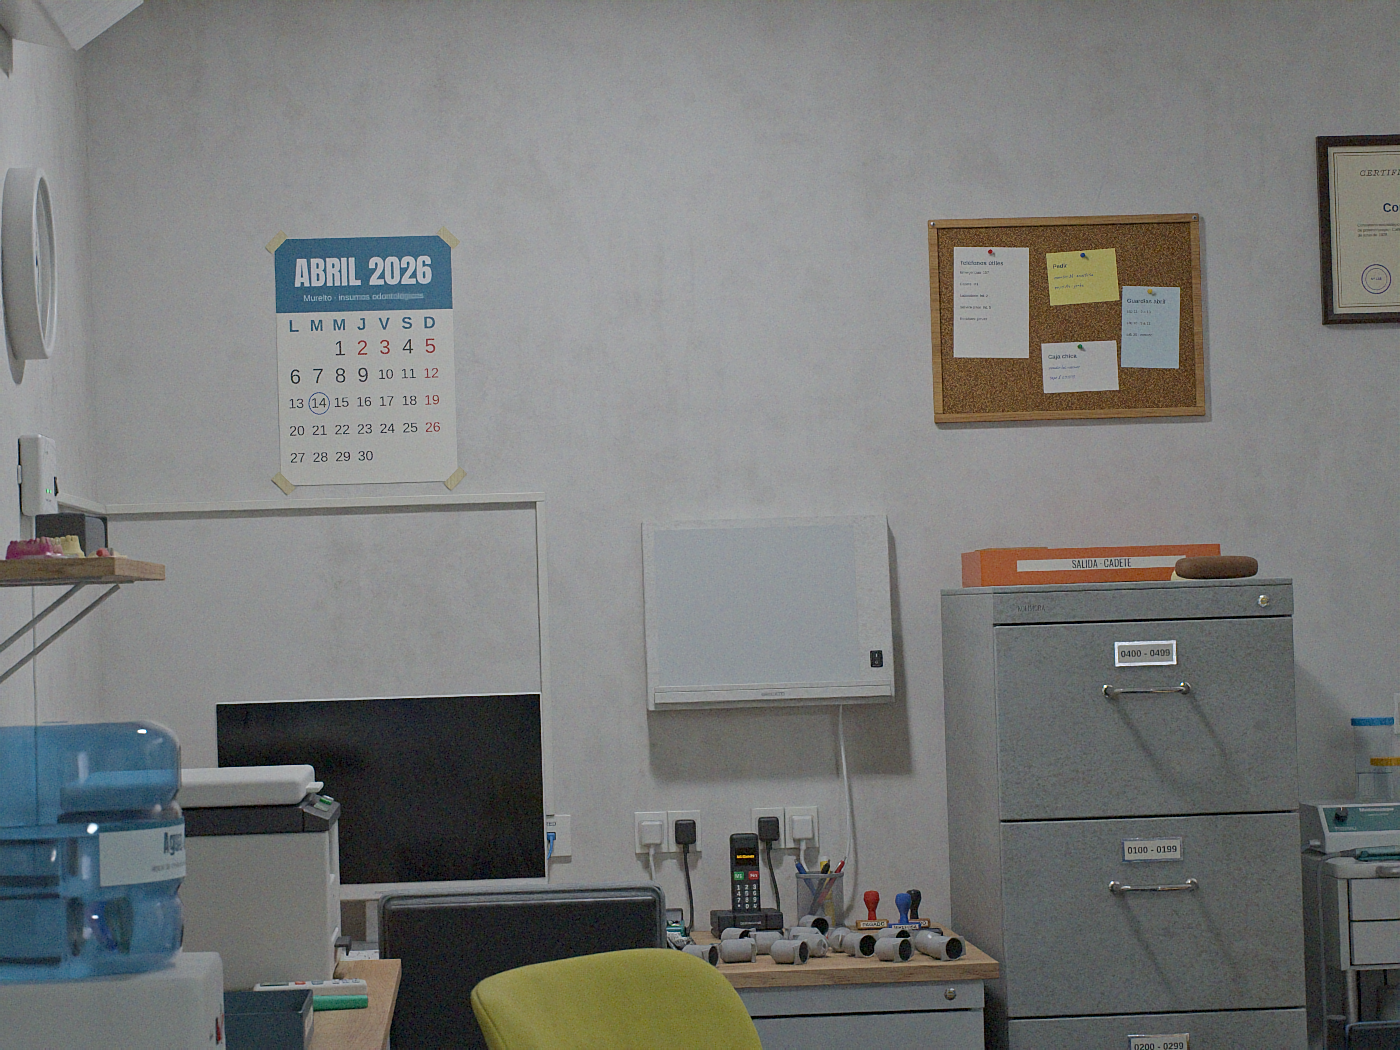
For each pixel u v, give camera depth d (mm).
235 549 6063
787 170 6135
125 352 6060
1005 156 6158
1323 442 6179
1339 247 6181
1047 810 5501
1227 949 5512
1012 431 6147
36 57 5366
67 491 5605
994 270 6143
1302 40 6194
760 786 6106
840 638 6057
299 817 4806
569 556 6096
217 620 6058
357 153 6092
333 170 6089
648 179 6121
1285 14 6193
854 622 6062
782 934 5917
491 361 6097
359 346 6082
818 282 6134
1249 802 5519
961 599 5856
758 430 6121
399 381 6085
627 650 6098
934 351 6128
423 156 6099
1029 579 5870
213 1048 3774
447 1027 5281
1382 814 5896
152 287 6066
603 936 5287
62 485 5539
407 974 5273
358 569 6075
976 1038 5435
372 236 6090
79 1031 3645
